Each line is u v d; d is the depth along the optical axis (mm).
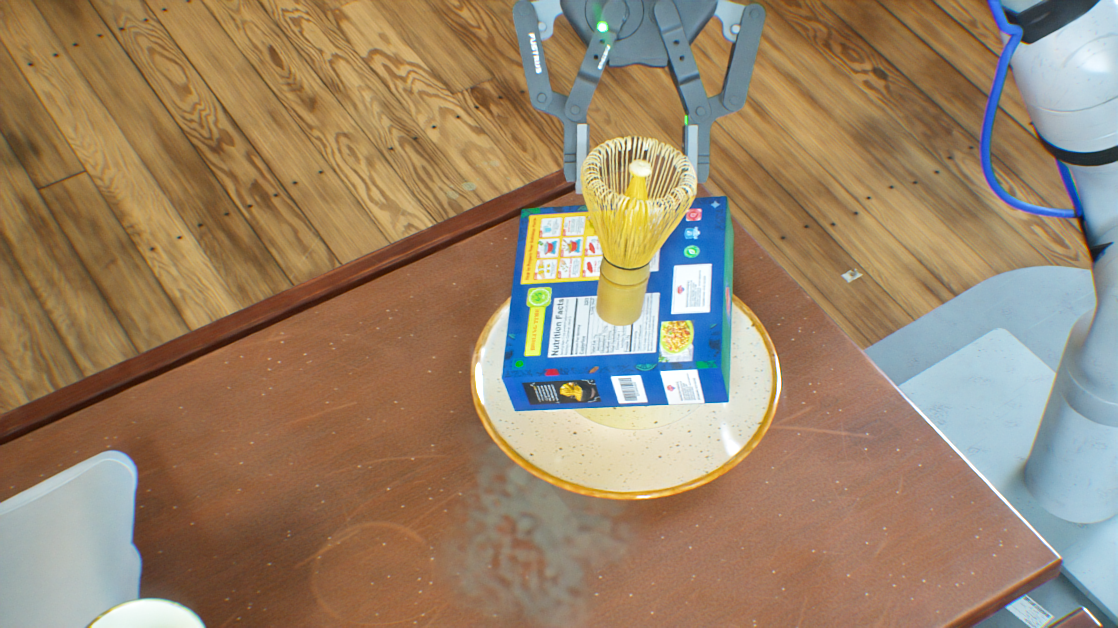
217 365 1176
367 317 1204
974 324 1772
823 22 2526
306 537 1089
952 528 1095
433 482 1116
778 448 1134
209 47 2488
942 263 2229
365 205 2291
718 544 1087
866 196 2305
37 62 2467
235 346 1187
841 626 1050
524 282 1099
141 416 1149
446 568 1075
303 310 1243
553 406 1081
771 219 2278
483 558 1080
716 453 1116
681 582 1069
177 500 1107
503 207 1298
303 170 2332
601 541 1088
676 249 1092
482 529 1094
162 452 1130
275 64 2466
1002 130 2385
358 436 1139
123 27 2515
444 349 1186
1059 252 2242
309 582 1069
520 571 1074
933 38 2505
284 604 1059
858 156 2352
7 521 1028
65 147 2359
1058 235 2261
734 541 1088
